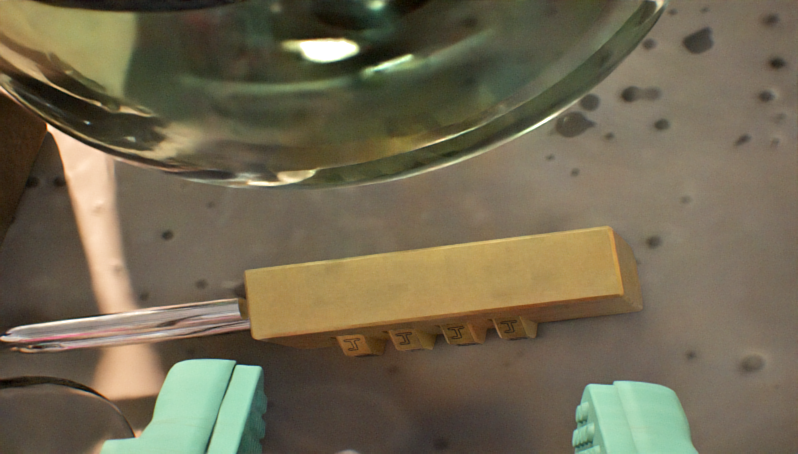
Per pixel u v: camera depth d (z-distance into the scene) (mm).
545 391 301
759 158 307
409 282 279
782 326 296
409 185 319
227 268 321
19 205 335
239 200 325
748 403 293
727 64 313
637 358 300
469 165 318
